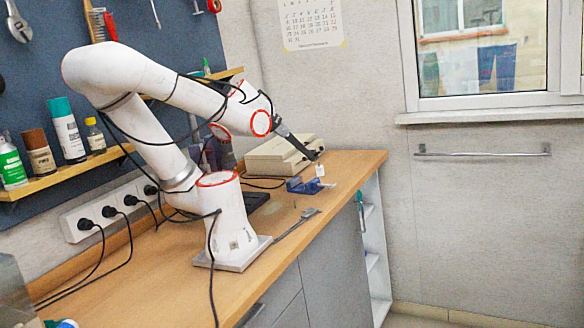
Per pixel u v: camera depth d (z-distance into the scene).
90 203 1.323
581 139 1.595
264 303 1.175
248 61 2.050
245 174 1.936
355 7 1.826
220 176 1.188
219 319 0.977
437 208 1.950
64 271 1.260
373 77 1.889
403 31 1.790
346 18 1.859
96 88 0.992
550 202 1.717
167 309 1.047
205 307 1.029
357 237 1.742
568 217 1.704
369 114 1.955
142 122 1.116
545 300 1.856
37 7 1.175
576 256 1.738
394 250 2.129
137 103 1.105
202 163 1.569
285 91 2.122
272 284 1.209
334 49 1.931
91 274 1.244
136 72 0.959
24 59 1.147
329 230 1.520
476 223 1.888
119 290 1.167
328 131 2.083
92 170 1.320
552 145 1.647
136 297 1.120
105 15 1.316
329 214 1.422
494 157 1.761
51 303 1.156
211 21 1.779
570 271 1.768
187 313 1.018
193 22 1.690
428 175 1.919
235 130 1.213
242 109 1.186
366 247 2.142
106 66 0.944
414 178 1.955
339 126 2.046
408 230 2.056
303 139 1.957
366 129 1.986
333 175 1.739
